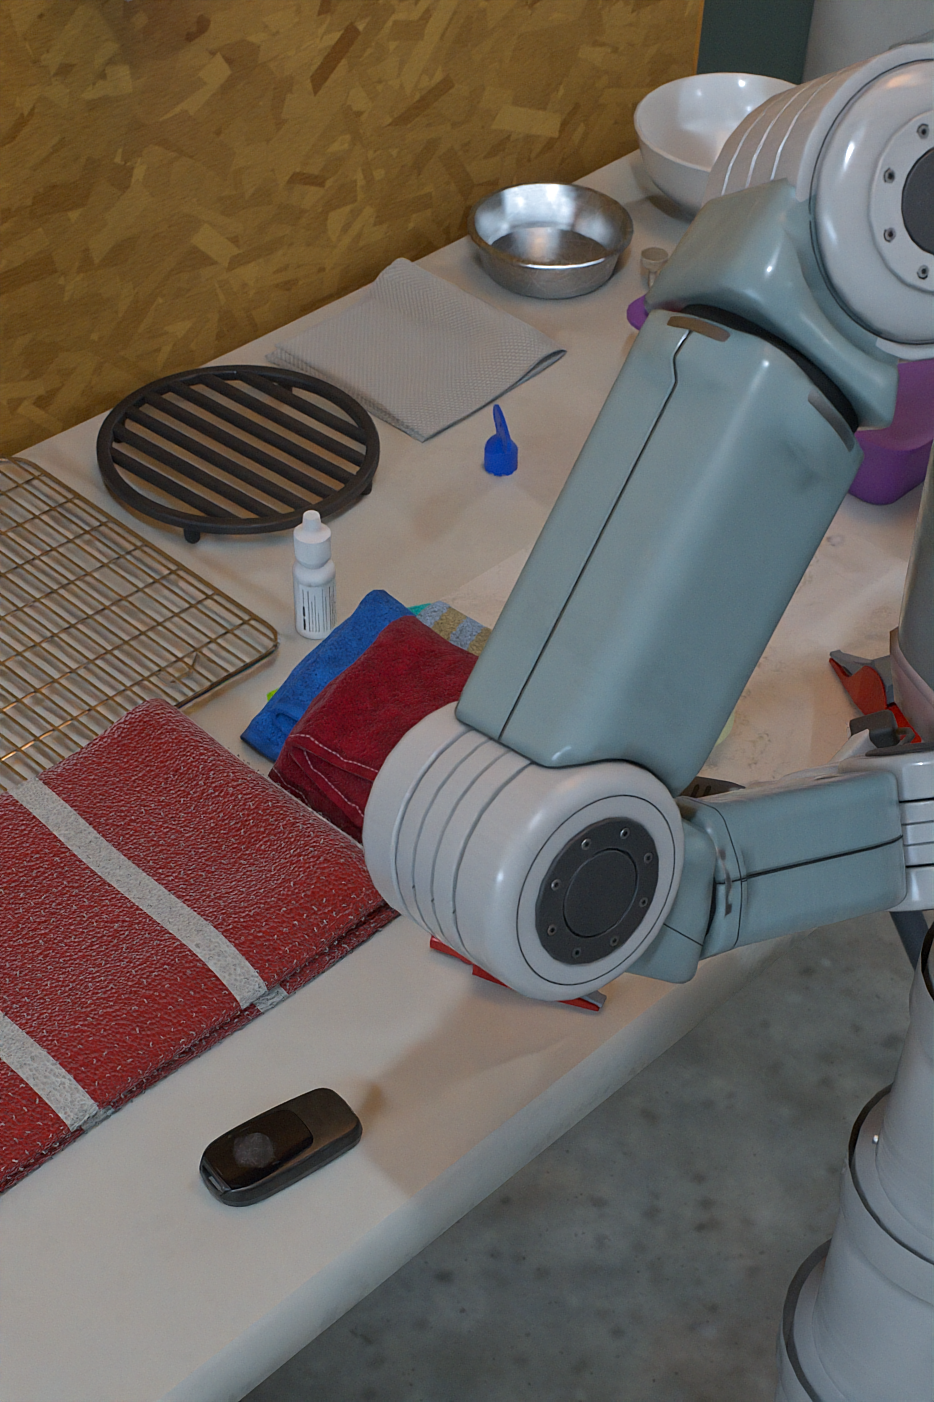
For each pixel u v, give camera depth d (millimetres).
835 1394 1141
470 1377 1732
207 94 1315
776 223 600
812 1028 2008
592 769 623
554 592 637
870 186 596
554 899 627
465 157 1517
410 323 1444
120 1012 988
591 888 635
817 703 1192
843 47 2076
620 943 655
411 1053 1004
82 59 1236
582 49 1550
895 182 597
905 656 817
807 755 1161
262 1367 916
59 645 1205
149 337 1384
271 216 1407
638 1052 1038
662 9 1593
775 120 629
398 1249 955
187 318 1400
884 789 749
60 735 1153
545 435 1369
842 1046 1994
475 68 1478
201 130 1326
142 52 1264
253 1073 992
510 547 1285
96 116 1263
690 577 617
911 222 601
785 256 599
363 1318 1767
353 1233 931
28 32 1201
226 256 1396
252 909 1036
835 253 602
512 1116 980
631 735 629
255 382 1368
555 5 1505
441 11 1425
